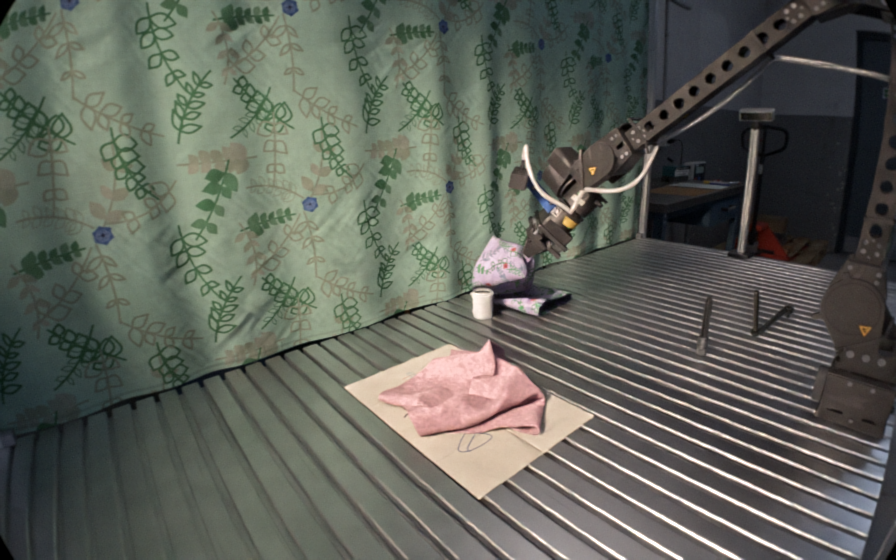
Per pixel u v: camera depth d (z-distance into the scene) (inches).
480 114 37.88
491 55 37.37
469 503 17.28
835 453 17.97
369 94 31.16
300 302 31.32
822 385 20.31
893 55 15.62
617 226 57.42
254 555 15.47
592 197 29.97
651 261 49.09
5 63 17.33
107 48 20.58
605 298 38.55
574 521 16.13
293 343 31.64
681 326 32.29
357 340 32.25
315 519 16.69
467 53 35.88
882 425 18.10
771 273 43.44
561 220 30.88
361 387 25.98
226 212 26.58
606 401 23.66
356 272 33.12
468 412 21.44
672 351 28.64
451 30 34.31
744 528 14.95
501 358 28.52
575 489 17.70
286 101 27.58
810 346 27.92
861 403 18.82
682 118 24.90
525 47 39.66
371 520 16.66
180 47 22.96
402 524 16.37
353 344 31.63
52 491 17.26
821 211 161.95
